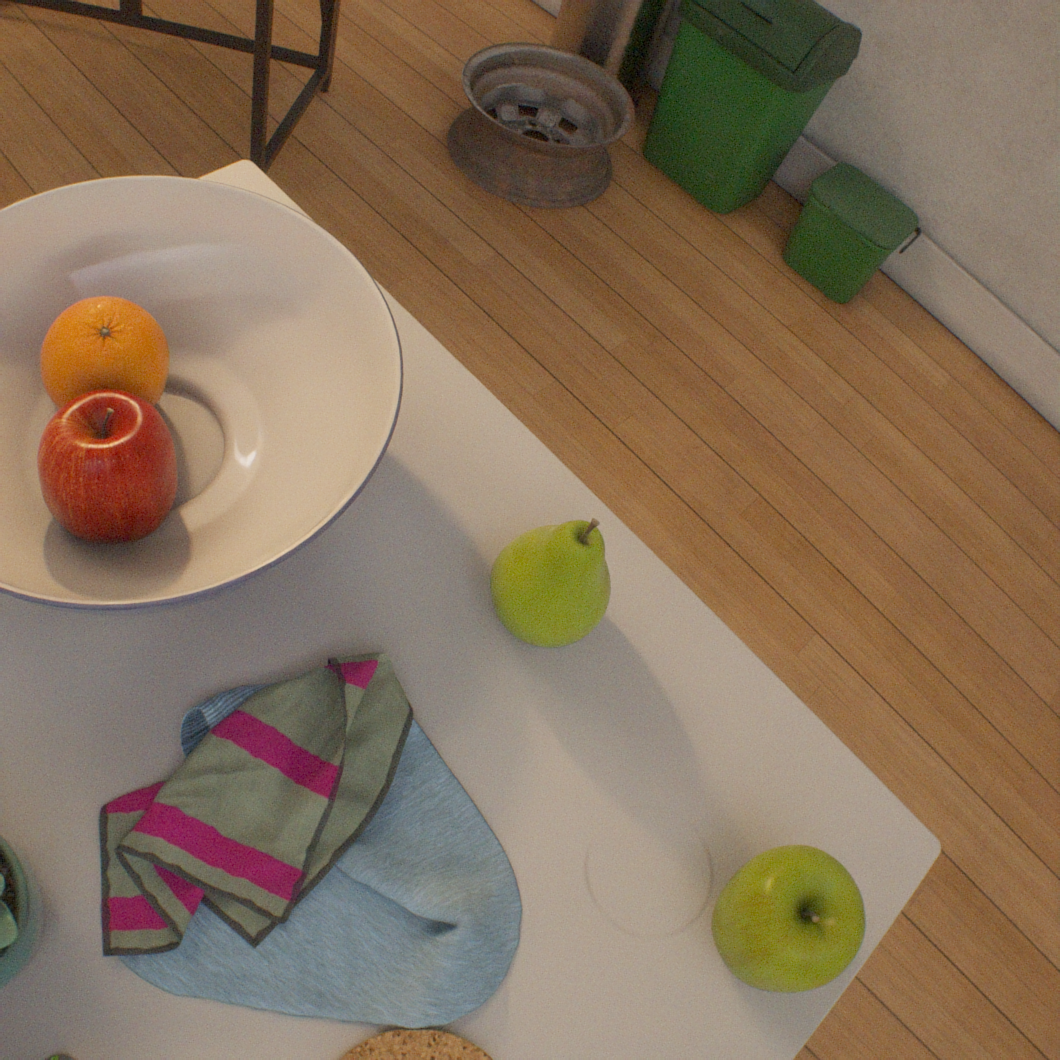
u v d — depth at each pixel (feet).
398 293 5.436
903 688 4.810
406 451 1.931
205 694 1.571
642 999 1.463
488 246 5.817
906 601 5.121
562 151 5.808
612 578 1.885
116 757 1.476
